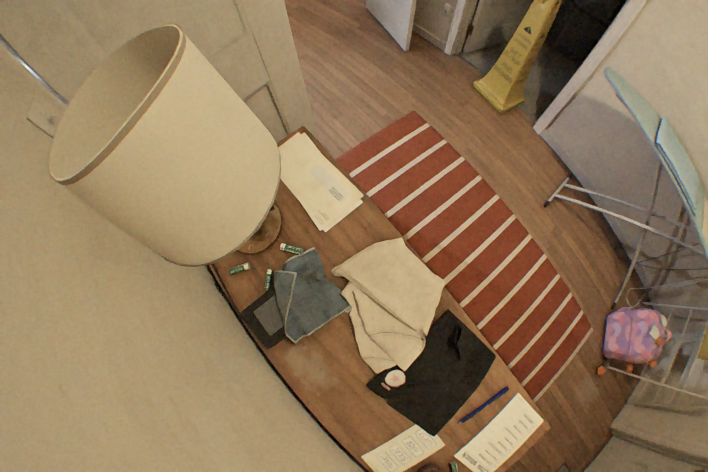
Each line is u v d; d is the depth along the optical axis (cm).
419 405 50.9
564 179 151.0
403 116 158.3
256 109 69.1
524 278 136.5
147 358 24.7
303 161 62.2
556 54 183.6
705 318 79.5
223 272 57.1
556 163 153.4
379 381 51.4
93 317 19.5
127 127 13.8
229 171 26.4
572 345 127.5
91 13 15.6
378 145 152.9
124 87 22.1
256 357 54.2
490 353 53.1
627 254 139.6
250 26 44.2
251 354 53.1
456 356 52.8
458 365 52.6
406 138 154.2
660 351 86.1
